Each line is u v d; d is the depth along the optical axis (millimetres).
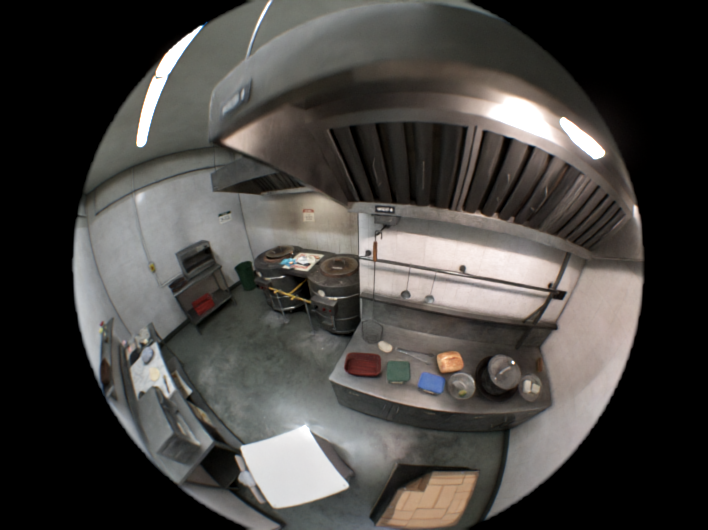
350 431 1161
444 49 62
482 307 1101
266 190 2347
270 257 2599
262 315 2578
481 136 381
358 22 58
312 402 1430
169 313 1769
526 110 188
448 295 1177
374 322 1428
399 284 1299
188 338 1866
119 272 785
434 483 414
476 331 1164
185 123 801
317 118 467
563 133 148
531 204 479
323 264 2136
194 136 1236
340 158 647
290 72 123
